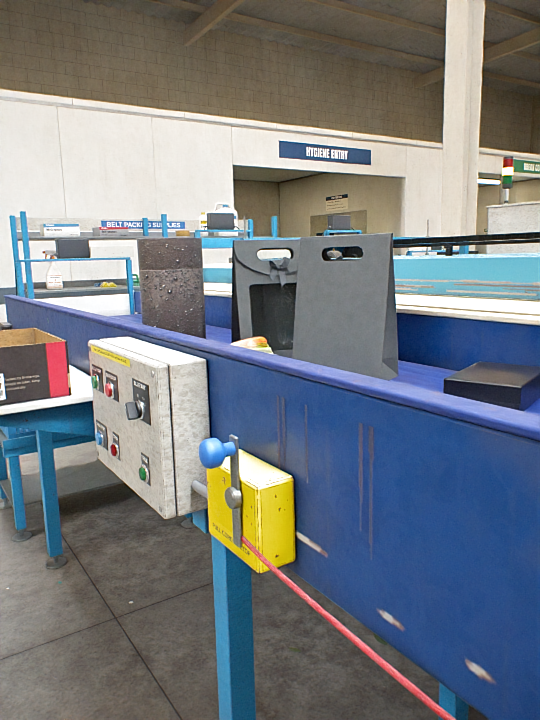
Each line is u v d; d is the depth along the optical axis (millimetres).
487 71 13867
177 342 916
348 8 9930
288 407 679
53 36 9339
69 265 5885
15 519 2530
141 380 852
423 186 8443
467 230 6063
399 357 1294
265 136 6915
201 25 9889
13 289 5626
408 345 1267
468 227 6049
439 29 11132
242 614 985
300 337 1142
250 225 5128
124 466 969
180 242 1123
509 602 450
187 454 842
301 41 11512
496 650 466
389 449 543
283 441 695
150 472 865
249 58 11261
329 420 615
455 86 5712
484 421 445
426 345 1224
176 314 1142
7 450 2460
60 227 4005
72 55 9529
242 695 1009
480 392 853
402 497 536
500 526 449
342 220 3189
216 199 6676
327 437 622
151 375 812
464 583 486
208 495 761
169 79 10458
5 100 5380
